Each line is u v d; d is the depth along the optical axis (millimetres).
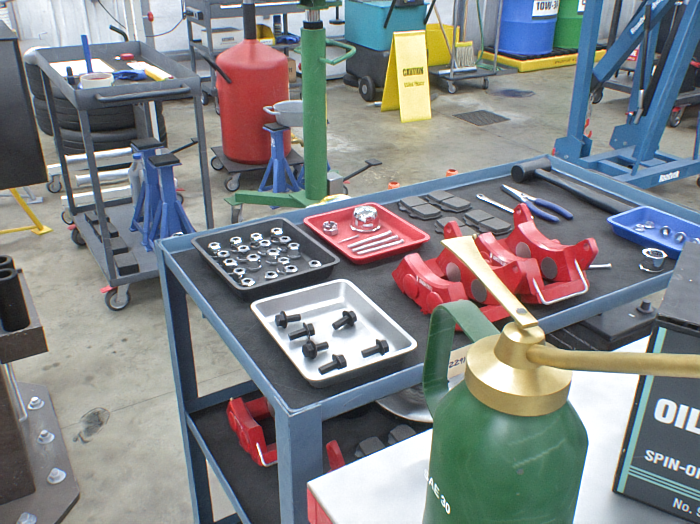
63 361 2442
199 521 1502
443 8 6590
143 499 1886
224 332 977
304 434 831
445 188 1523
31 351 1739
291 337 982
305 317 1047
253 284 1093
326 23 6020
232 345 957
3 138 1502
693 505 369
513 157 4438
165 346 2529
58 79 2511
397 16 5315
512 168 1562
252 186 3947
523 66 6584
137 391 2297
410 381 900
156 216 2824
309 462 857
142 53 3083
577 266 1100
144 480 1948
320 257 1186
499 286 321
